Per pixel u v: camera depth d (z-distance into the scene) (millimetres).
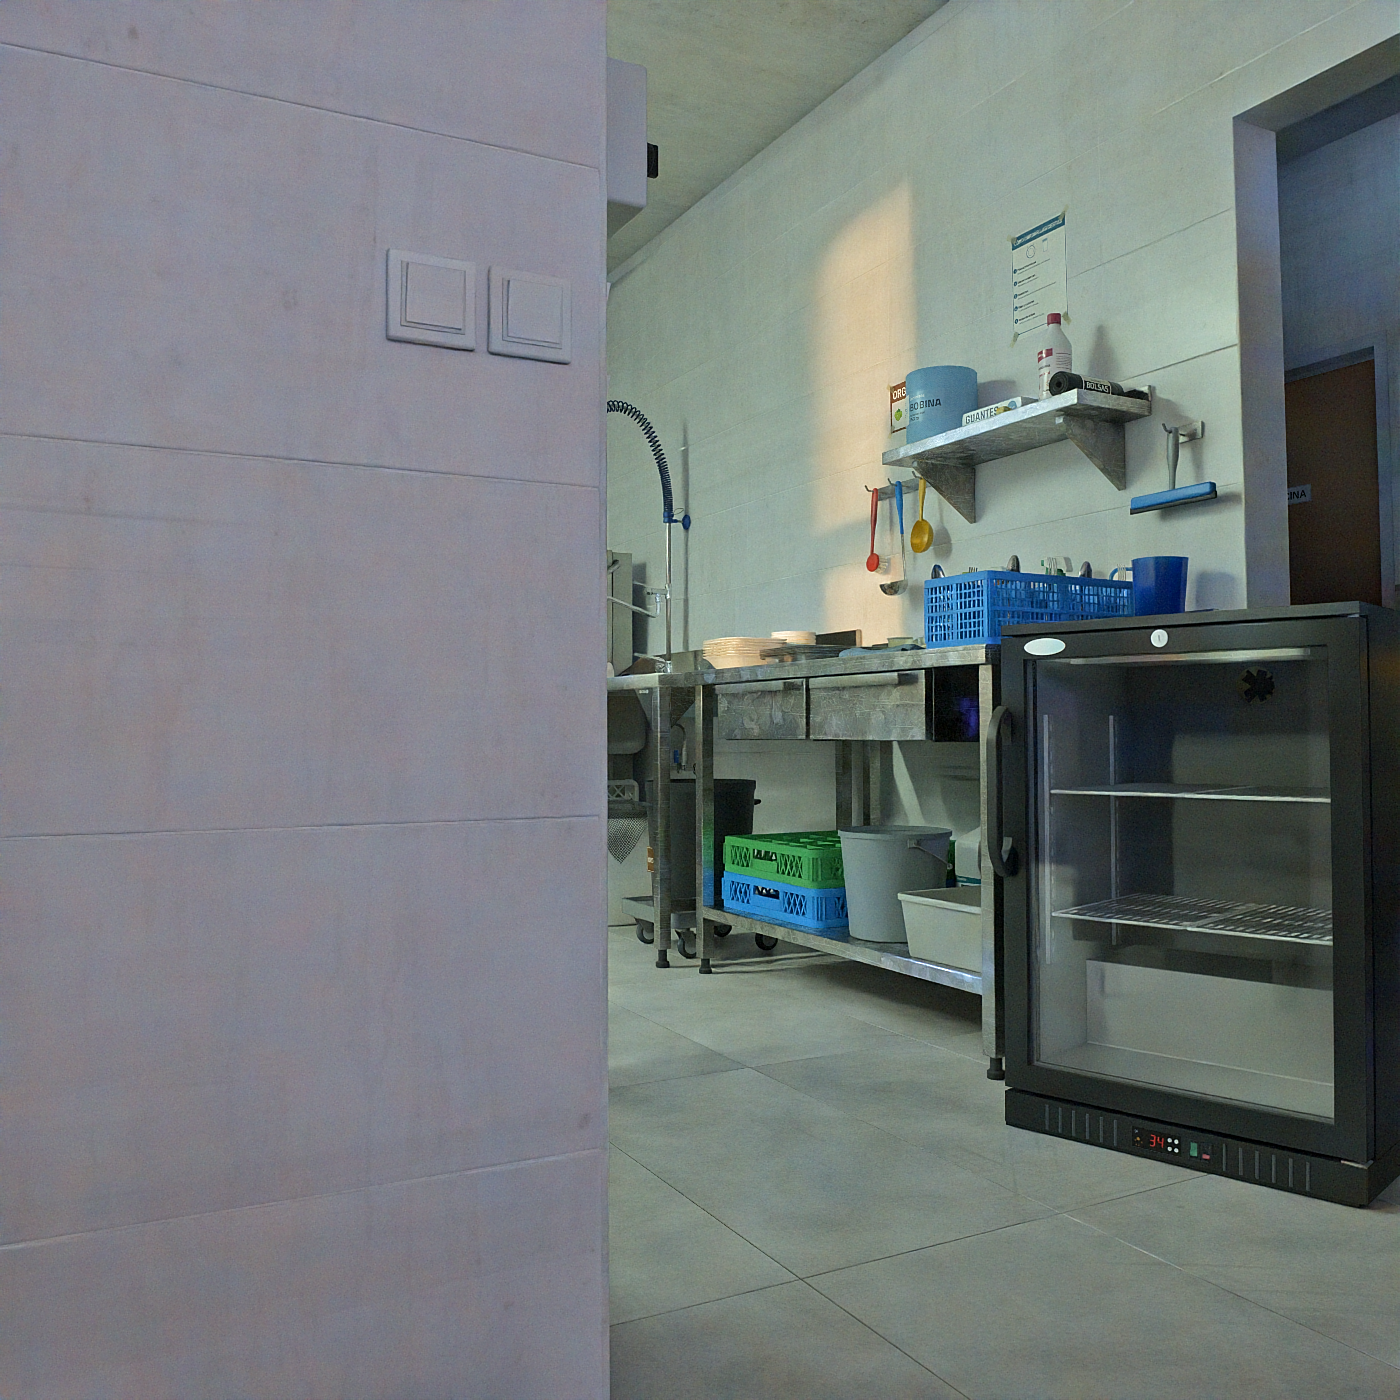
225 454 1033
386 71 1105
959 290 3615
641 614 5530
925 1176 1940
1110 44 3095
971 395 3408
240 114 1045
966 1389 1303
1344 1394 1276
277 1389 1025
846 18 3759
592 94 1200
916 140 3800
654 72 4074
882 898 2931
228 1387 1007
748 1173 1960
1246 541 2735
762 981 3470
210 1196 1007
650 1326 1451
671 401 5289
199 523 1021
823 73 4082
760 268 4637
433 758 1106
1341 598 4620
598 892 1176
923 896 2813
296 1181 1039
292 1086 1040
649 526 5467
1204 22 2836
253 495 1041
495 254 1148
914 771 3780
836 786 4010
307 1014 1048
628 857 4483
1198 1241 1676
